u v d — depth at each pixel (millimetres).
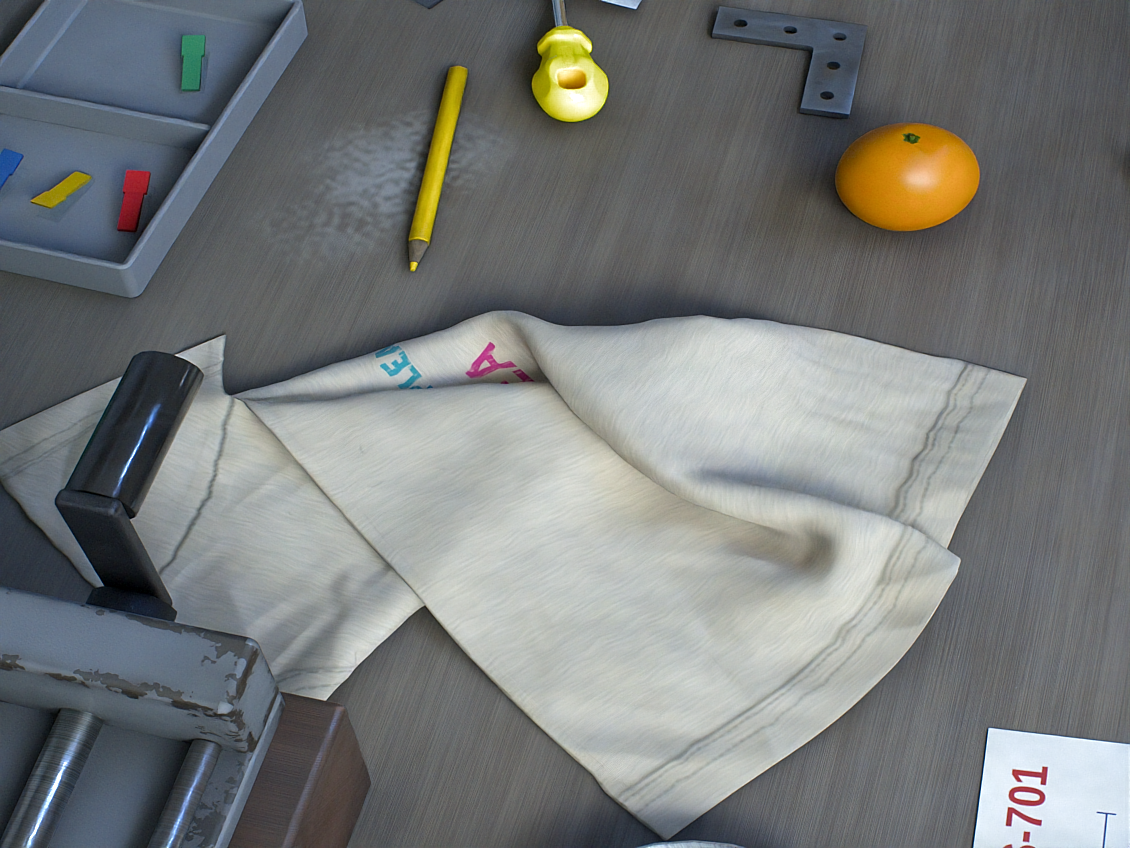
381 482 658
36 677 475
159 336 705
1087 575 653
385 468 660
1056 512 668
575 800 604
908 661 634
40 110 754
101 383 693
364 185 748
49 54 784
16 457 671
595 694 621
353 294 718
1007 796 605
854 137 767
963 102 780
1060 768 611
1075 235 740
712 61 790
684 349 667
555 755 613
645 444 645
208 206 741
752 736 614
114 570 500
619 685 622
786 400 683
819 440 680
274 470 665
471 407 668
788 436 678
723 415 668
